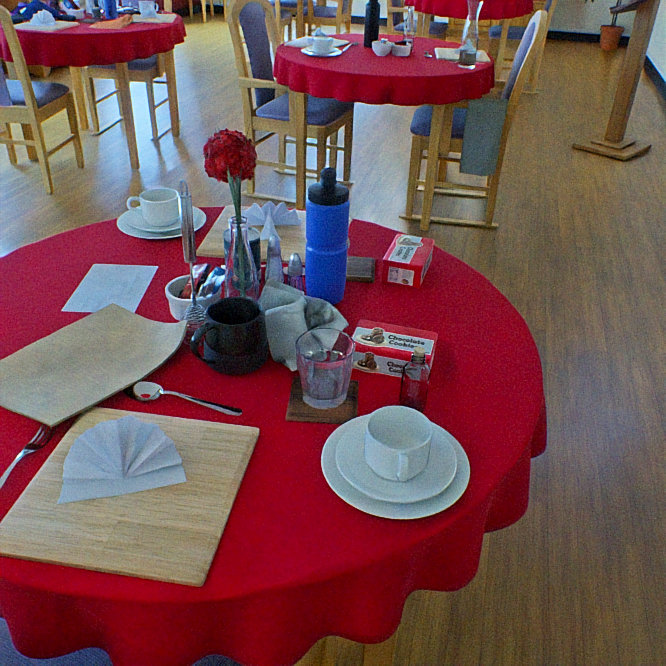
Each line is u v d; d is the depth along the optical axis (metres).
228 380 0.999
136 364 1.011
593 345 2.492
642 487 1.885
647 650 1.468
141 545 0.727
